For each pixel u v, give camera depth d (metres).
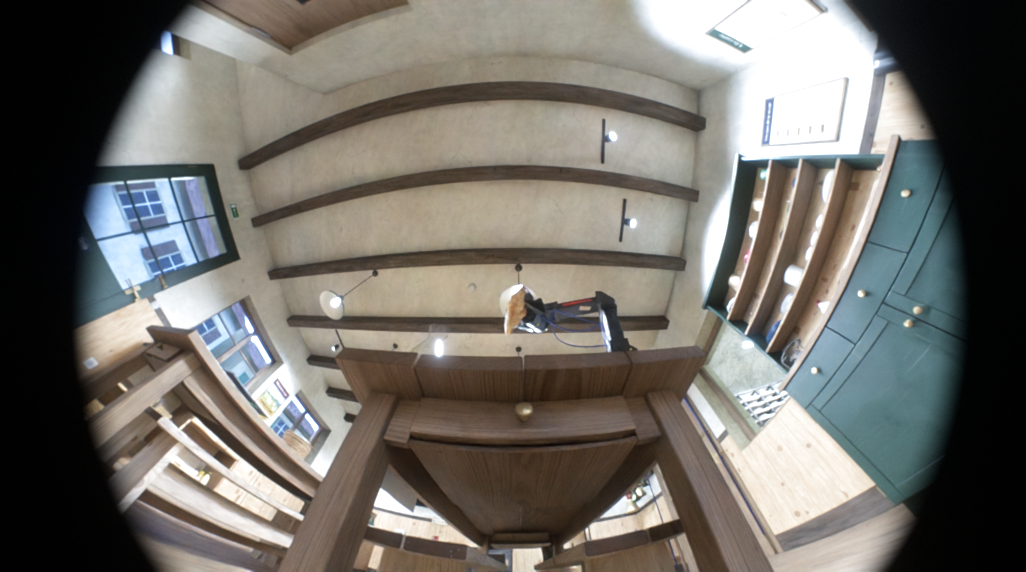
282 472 0.767
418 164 2.006
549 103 1.746
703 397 1.986
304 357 3.068
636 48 1.149
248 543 0.500
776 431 1.030
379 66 1.311
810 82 0.510
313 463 2.769
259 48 0.552
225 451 1.156
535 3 0.815
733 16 0.518
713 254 1.896
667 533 0.280
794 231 0.896
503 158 2.028
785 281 0.992
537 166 1.931
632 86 1.596
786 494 0.785
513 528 1.167
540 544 1.128
